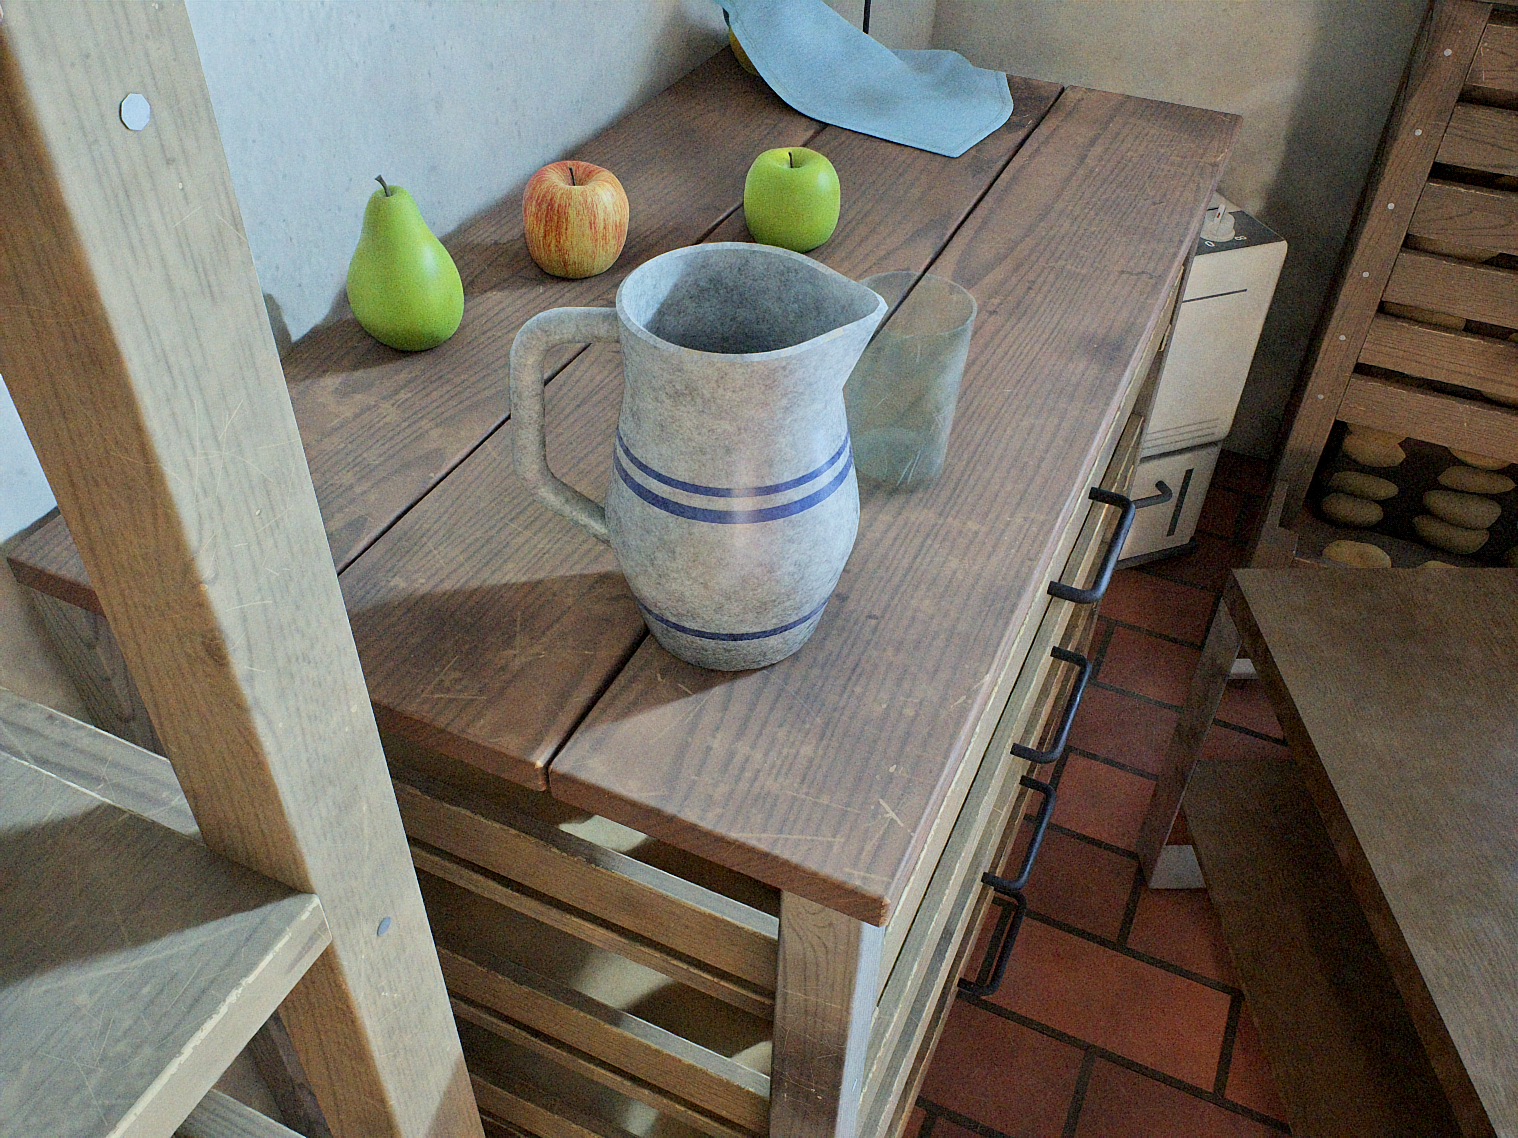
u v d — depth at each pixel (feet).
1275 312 6.402
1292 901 4.149
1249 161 6.023
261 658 1.089
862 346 1.685
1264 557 5.139
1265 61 5.737
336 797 1.257
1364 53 5.552
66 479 0.983
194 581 0.999
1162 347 4.033
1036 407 2.544
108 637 2.258
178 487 0.944
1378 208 4.667
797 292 1.809
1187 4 5.732
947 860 2.896
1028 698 3.294
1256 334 5.403
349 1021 1.438
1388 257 4.754
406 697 1.919
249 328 0.963
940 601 2.104
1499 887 3.106
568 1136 3.077
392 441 2.409
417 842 2.480
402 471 2.339
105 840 1.315
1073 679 4.997
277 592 1.083
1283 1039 3.784
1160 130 3.621
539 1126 3.119
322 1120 3.471
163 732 1.186
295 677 1.140
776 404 1.637
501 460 2.374
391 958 1.457
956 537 2.231
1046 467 2.392
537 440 1.857
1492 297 4.696
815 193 2.896
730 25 3.793
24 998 1.180
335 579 1.152
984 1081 4.221
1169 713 5.486
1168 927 4.681
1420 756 3.418
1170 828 4.542
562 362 2.641
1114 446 3.463
